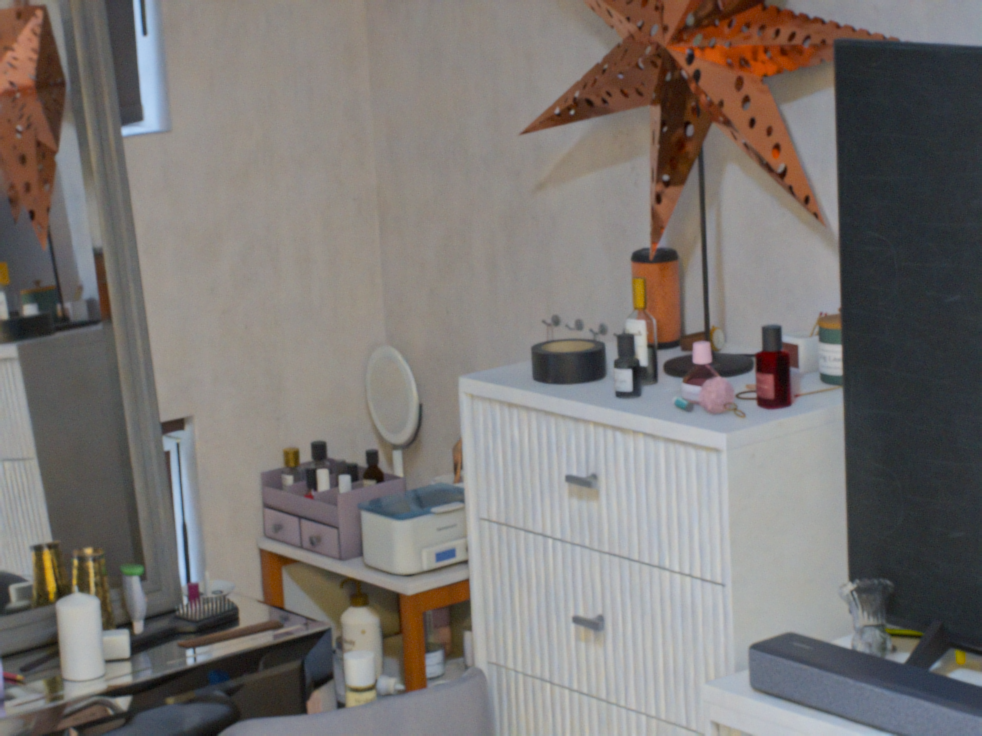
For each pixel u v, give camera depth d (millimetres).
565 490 4190
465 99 4911
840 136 3802
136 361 4775
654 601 4071
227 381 5012
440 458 5158
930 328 3734
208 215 4939
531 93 4766
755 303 4423
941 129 3657
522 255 4863
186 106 4880
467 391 4314
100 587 4643
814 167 4268
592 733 4241
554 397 4150
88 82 4696
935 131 3665
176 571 4835
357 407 5206
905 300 3761
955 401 3722
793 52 4051
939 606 3812
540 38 4722
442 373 5107
